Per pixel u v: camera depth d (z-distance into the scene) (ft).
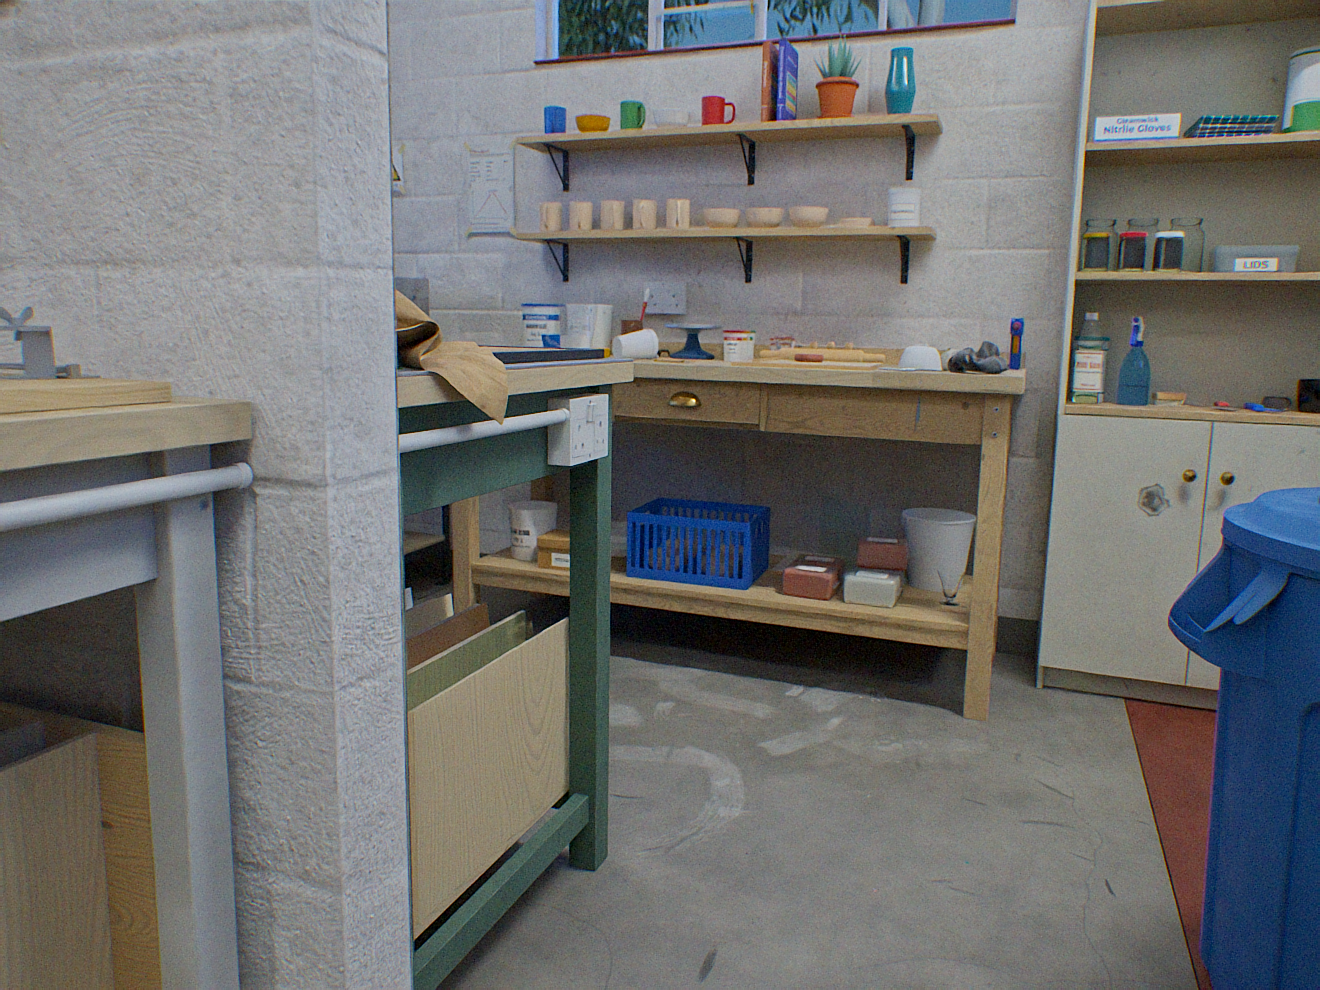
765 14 10.752
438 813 4.667
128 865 3.303
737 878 6.029
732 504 10.451
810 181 10.508
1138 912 5.753
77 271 3.387
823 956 5.289
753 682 9.402
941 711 8.771
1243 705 4.646
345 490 3.228
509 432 4.575
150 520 2.995
